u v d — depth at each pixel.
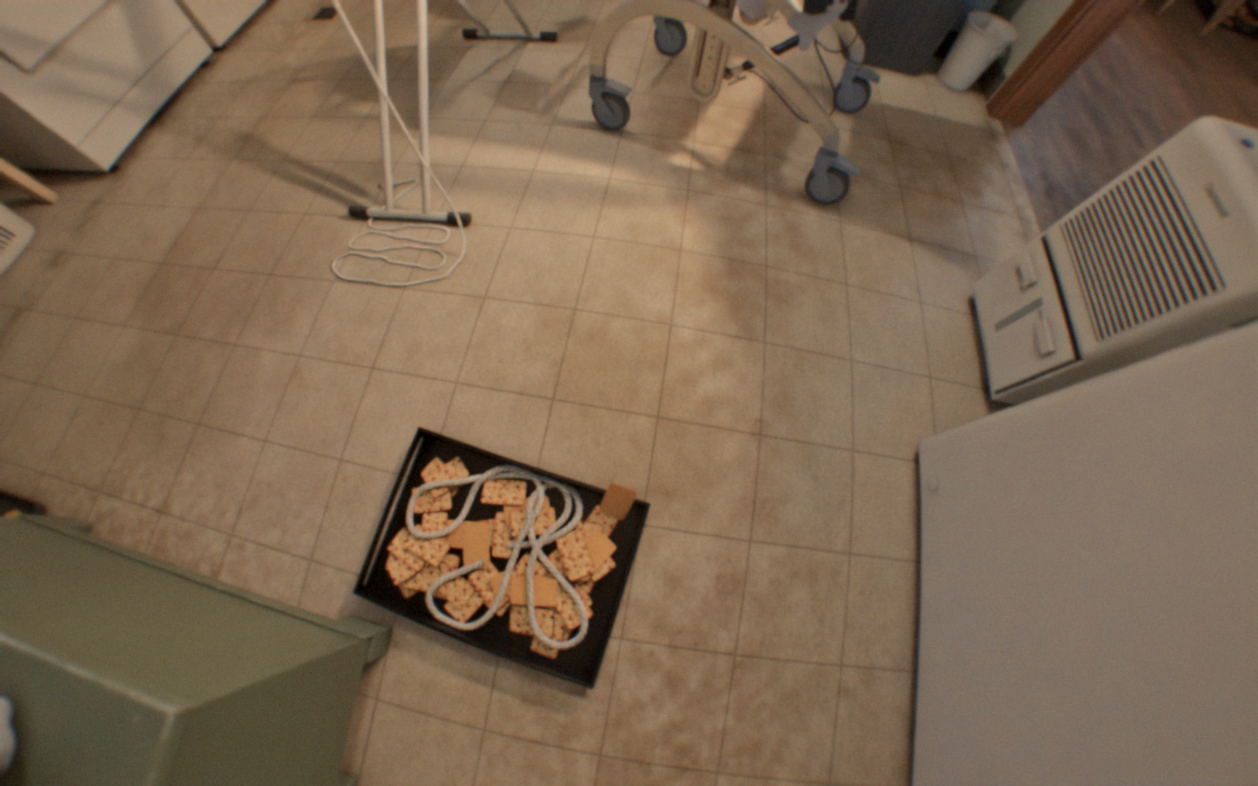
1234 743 0.273
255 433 0.857
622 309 0.957
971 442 0.673
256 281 0.995
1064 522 0.475
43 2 0.857
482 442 0.857
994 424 0.626
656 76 1.267
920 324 0.960
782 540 0.796
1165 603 0.346
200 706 0.342
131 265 1.024
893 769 0.651
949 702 0.591
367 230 1.043
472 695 0.700
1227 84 1.471
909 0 1.107
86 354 0.925
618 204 1.063
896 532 0.797
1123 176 0.583
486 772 0.655
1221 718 0.285
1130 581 0.383
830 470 0.841
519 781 0.652
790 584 0.768
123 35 1.062
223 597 0.631
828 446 0.858
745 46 0.795
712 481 0.834
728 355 0.923
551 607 0.735
